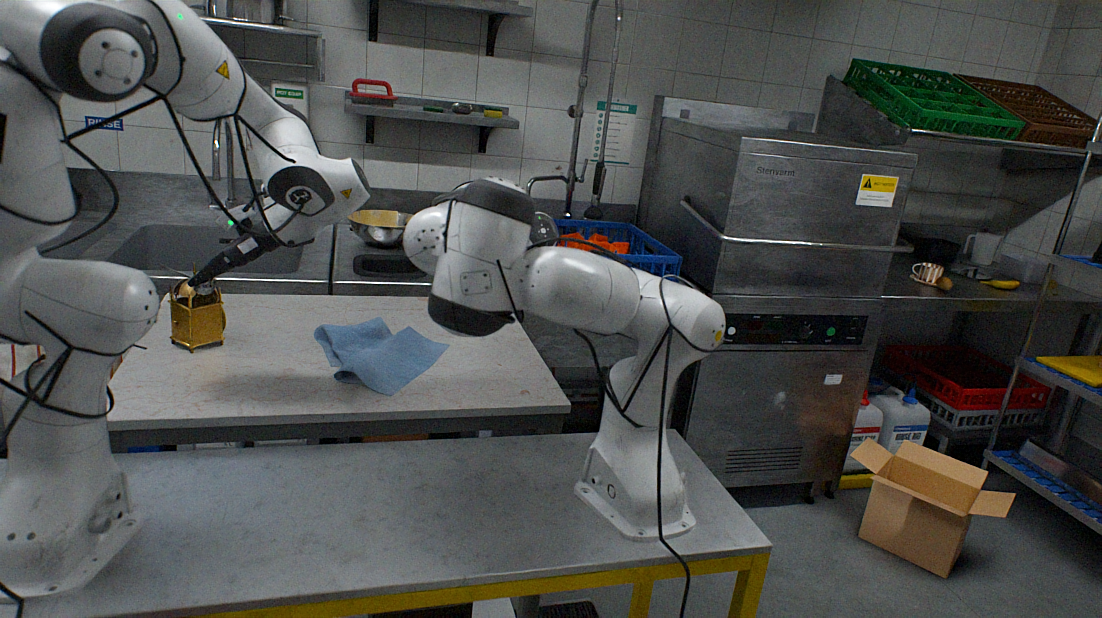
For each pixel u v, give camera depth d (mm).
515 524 1126
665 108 2817
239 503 1094
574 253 954
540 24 2684
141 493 1088
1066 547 2833
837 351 2631
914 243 3409
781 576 2453
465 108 2535
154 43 823
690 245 2566
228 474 1160
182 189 2510
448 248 935
